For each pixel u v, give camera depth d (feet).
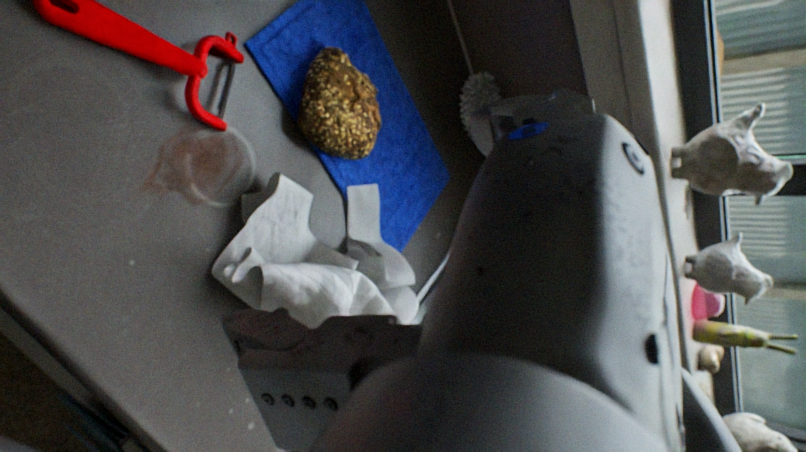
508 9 2.243
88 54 1.260
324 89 1.687
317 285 1.550
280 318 0.472
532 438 0.190
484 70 2.495
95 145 1.281
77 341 1.271
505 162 0.372
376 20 2.016
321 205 1.847
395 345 0.371
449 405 0.206
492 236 0.313
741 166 2.106
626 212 0.308
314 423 0.400
